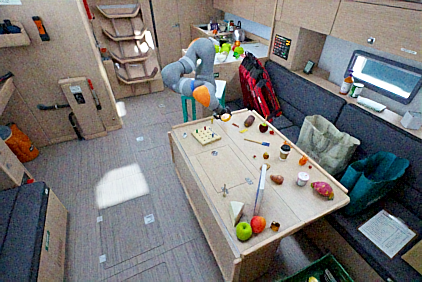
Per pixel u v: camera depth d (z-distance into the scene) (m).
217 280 1.518
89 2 3.169
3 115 2.209
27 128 2.376
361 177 1.271
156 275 1.533
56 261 1.453
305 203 1.180
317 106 1.986
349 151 1.570
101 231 1.775
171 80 1.698
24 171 1.840
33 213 1.388
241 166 1.387
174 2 3.483
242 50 2.535
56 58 2.143
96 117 2.575
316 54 2.307
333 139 1.747
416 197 1.441
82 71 2.307
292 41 2.138
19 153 2.271
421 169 1.378
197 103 2.637
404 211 1.462
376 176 1.588
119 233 1.765
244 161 1.424
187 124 1.720
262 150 1.515
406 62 1.682
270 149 1.526
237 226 1.003
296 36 2.077
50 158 2.417
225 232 1.065
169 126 2.954
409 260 1.200
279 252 1.678
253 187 1.257
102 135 2.734
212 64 1.924
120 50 3.368
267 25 2.684
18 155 2.295
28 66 2.083
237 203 1.066
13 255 1.182
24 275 1.118
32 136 2.446
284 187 1.263
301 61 2.270
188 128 1.697
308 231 1.738
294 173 1.352
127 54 3.408
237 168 1.373
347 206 1.398
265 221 1.026
